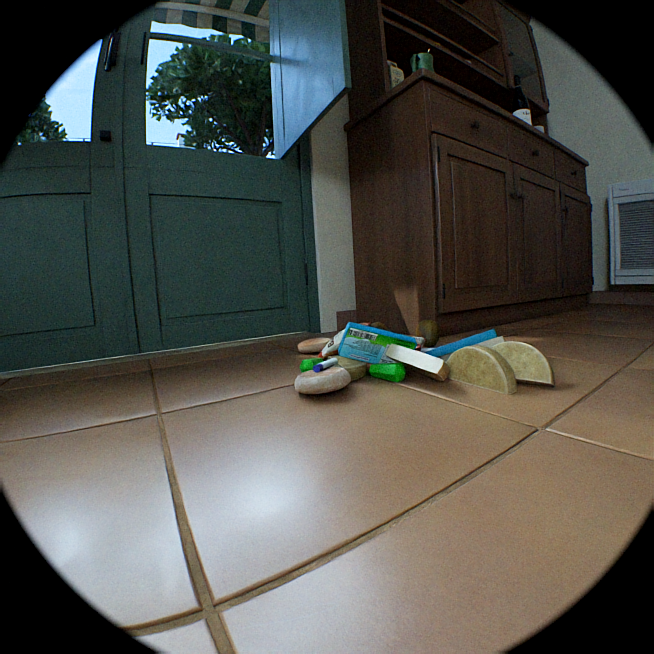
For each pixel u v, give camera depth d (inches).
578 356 27.45
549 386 20.56
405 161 42.19
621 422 14.20
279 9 42.21
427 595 6.91
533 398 18.78
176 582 7.49
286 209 49.42
